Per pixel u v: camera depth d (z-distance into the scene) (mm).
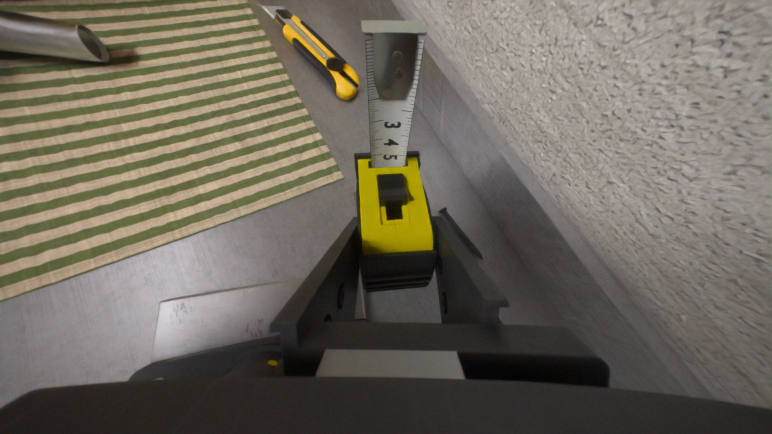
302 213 271
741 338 178
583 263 215
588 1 160
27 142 255
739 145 136
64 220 238
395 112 86
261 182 274
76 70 284
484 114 250
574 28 171
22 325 214
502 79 237
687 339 206
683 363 200
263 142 289
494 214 296
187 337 212
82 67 286
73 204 243
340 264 72
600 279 212
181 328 213
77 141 261
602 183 200
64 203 243
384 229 94
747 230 149
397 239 93
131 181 256
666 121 153
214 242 250
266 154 285
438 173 311
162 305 216
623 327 212
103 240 237
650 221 185
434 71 271
